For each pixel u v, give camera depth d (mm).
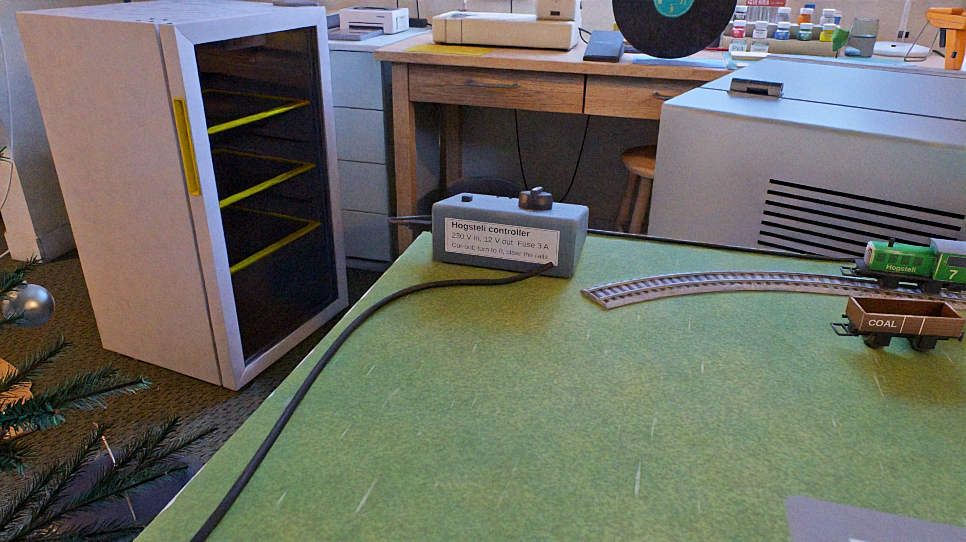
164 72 1345
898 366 518
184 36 1312
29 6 2142
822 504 389
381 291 616
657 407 468
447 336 548
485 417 455
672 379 498
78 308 2031
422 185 2382
